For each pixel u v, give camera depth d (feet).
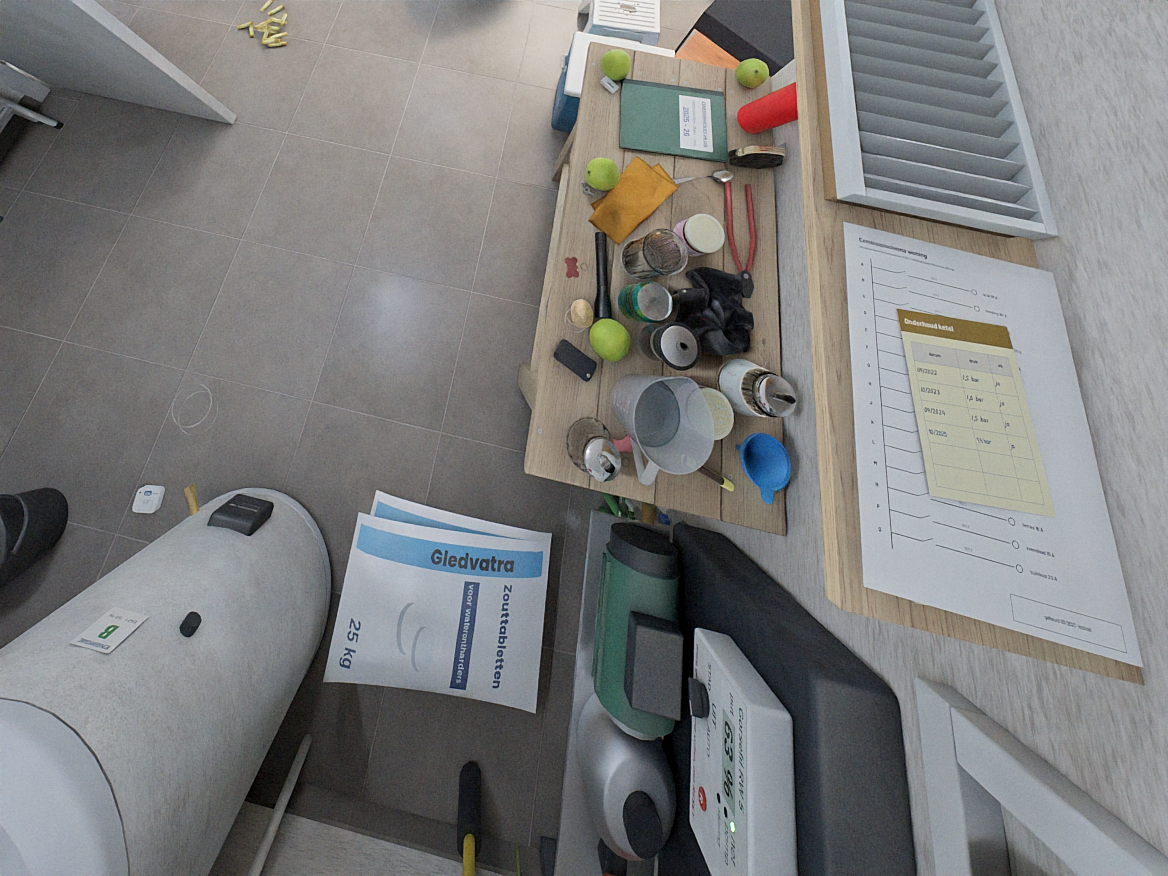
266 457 4.813
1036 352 1.398
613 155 3.209
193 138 6.158
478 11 7.143
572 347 2.675
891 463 1.273
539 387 2.634
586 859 2.418
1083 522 1.234
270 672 3.154
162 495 4.626
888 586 1.168
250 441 4.863
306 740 3.984
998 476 1.263
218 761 2.526
